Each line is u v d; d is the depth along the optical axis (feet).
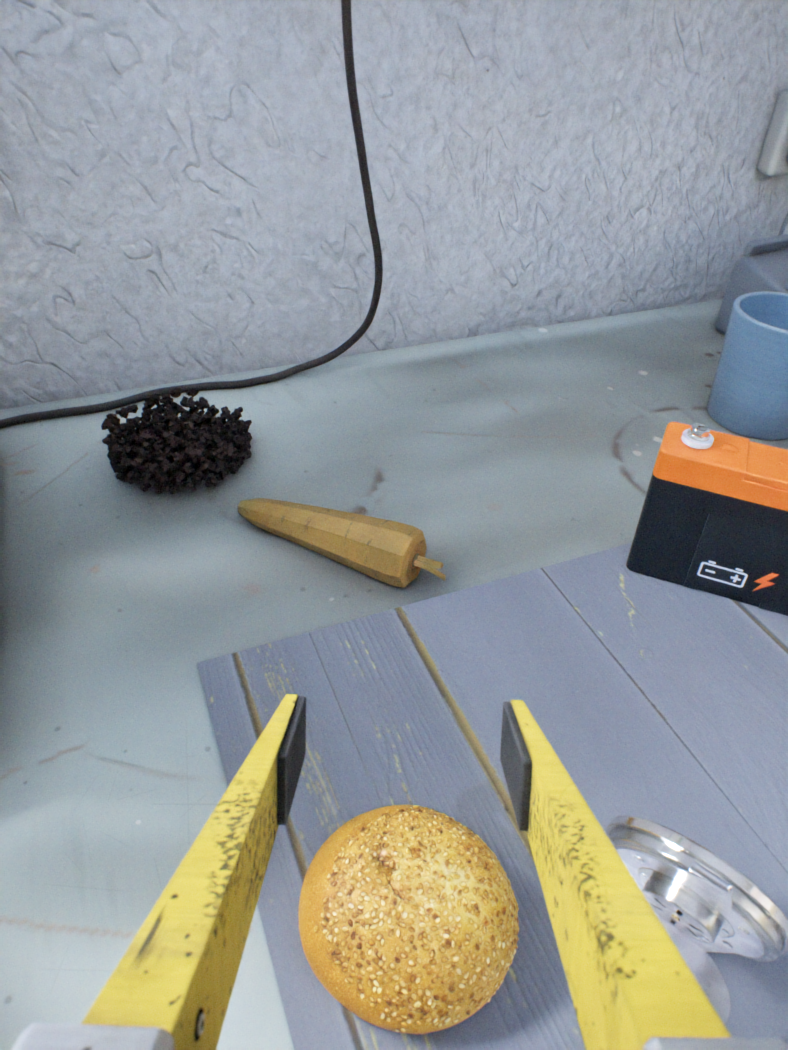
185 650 1.176
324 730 1.063
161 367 1.878
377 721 1.078
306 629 1.221
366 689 1.123
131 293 1.740
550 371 1.988
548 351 2.086
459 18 1.661
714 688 1.147
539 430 1.745
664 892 0.745
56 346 1.745
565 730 1.077
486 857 0.827
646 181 2.114
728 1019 0.788
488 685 1.137
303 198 1.766
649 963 0.315
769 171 2.188
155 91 1.517
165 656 1.165
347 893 0.776
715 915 0.732
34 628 1.201
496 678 1.149
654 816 0.974
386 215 1.872
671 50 1.905
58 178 1.542
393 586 1.309
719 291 2.486
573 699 1.122
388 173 1.810
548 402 1.853
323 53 1.597
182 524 1.425
